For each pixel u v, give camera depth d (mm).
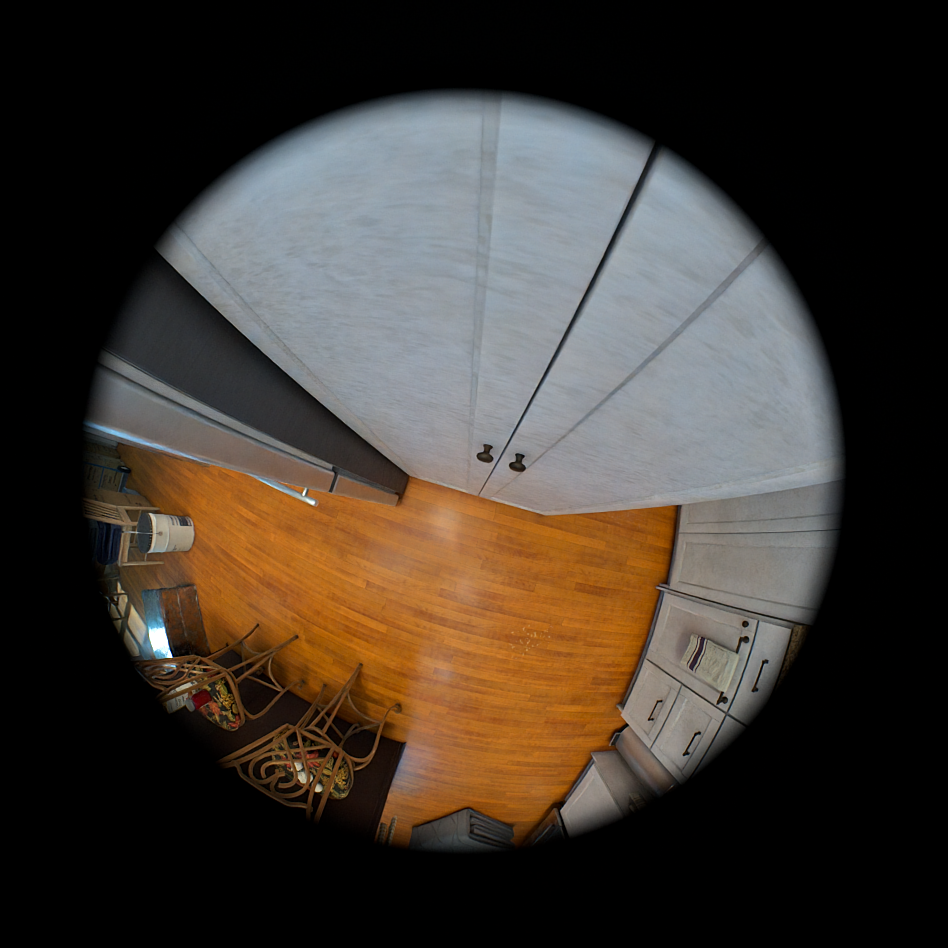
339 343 214
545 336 137
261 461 329
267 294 146
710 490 248
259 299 153
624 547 1214
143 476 1355
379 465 861
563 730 938
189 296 129
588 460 330
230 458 264
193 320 147
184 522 1171
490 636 1119
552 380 179
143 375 115
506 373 191
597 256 75
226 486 1323
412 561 1221
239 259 104
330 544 1239
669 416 166
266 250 100
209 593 1129
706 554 868
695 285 63
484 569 1208
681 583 965
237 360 230
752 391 94
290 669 1037
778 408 89
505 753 907
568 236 71
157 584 1103
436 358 207
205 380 193
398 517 1276
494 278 106
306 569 1202
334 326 187
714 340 85
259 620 1109
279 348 232
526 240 79
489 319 138
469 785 829
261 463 330
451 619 1145
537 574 1196
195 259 89
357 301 151
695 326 85
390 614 1150
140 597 1045
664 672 773
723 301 63
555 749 898
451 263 107
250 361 251
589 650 1076
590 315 108
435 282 123
